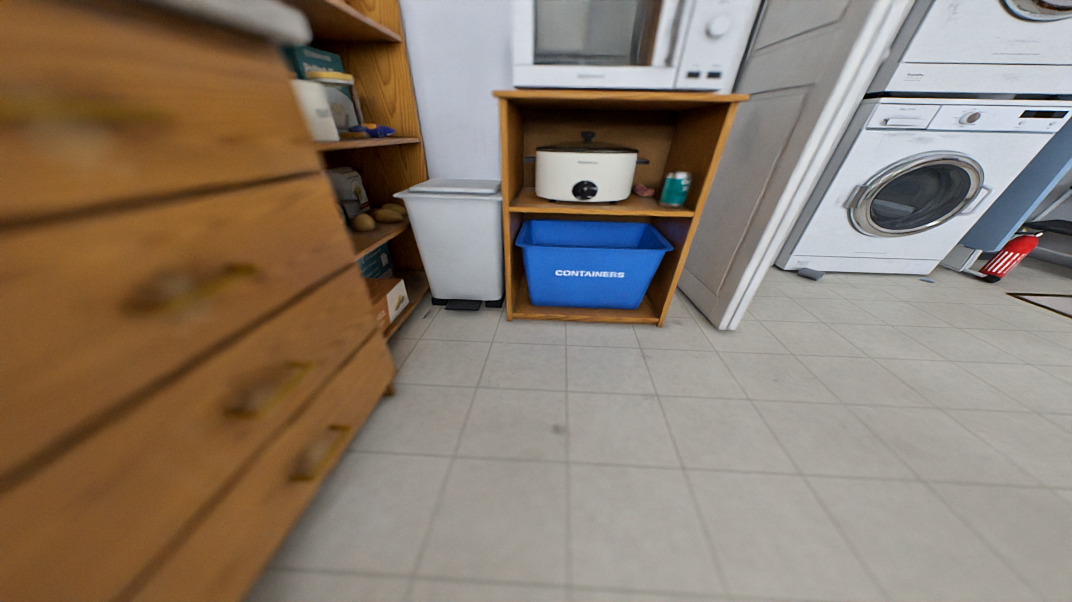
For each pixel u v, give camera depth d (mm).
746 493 661
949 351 1115
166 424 318
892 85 1232
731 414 846
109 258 269
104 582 280
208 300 349
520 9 715
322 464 497
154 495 312
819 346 1127
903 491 671
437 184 1104
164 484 320
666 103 863
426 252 1174
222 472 377
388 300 1105
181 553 339
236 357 385
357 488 655
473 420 813
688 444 762
